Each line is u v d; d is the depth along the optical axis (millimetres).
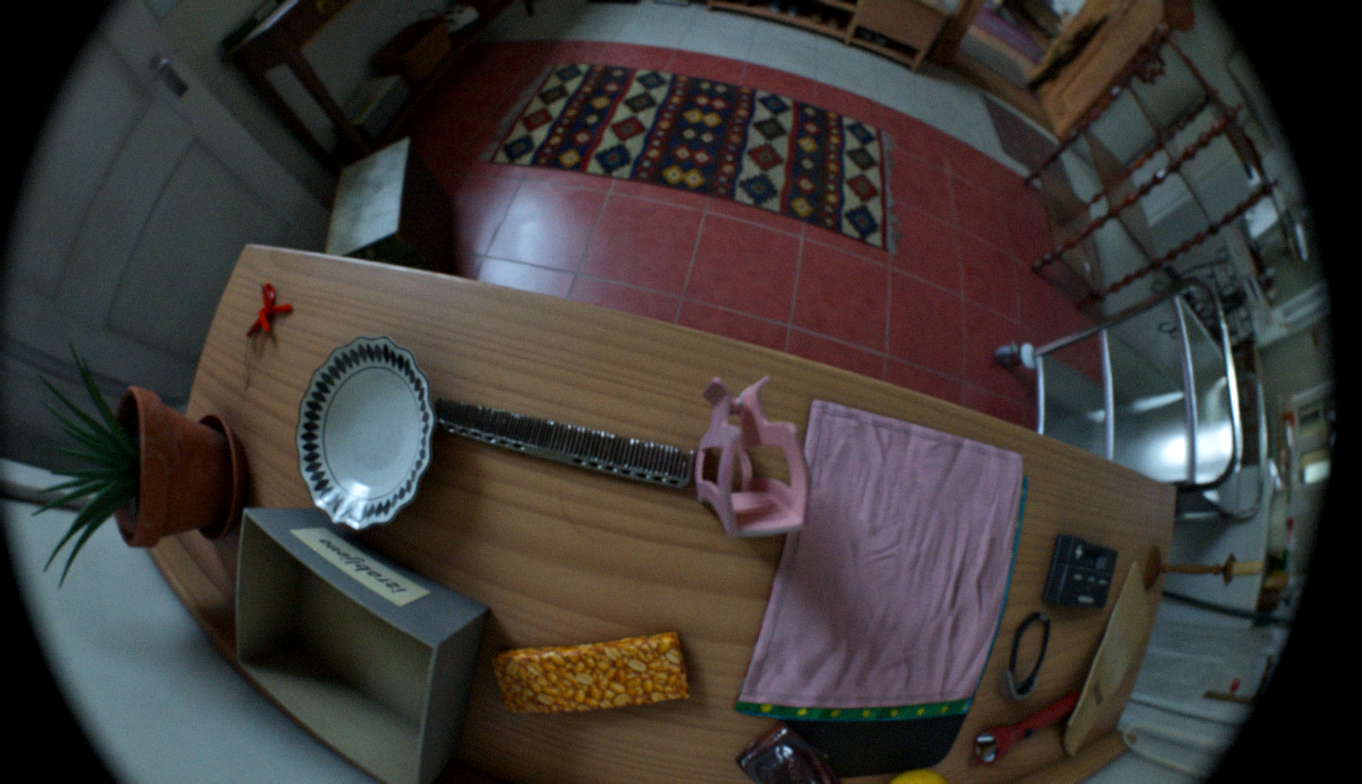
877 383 253
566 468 239
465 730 194
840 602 215
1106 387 643
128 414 129
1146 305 500
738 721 202
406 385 235
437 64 1197
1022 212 1298
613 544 229
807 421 247
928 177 1302
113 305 325
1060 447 242
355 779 129
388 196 851
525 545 228
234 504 202
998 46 1784
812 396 250
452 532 228
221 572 205
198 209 541
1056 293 1205
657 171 1253
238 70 509
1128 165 1236
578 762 192
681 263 1176
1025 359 987
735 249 1190
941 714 191
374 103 1013
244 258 279
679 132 1300
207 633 147
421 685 199
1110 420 612
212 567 205
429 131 1331
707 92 1361
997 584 214
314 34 569
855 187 1259
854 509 230
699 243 1193
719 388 175
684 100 1345
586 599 221
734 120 1319
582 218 1212
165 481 130
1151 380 641
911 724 194
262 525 157
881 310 1154
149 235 396
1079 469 237
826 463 236
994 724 187
